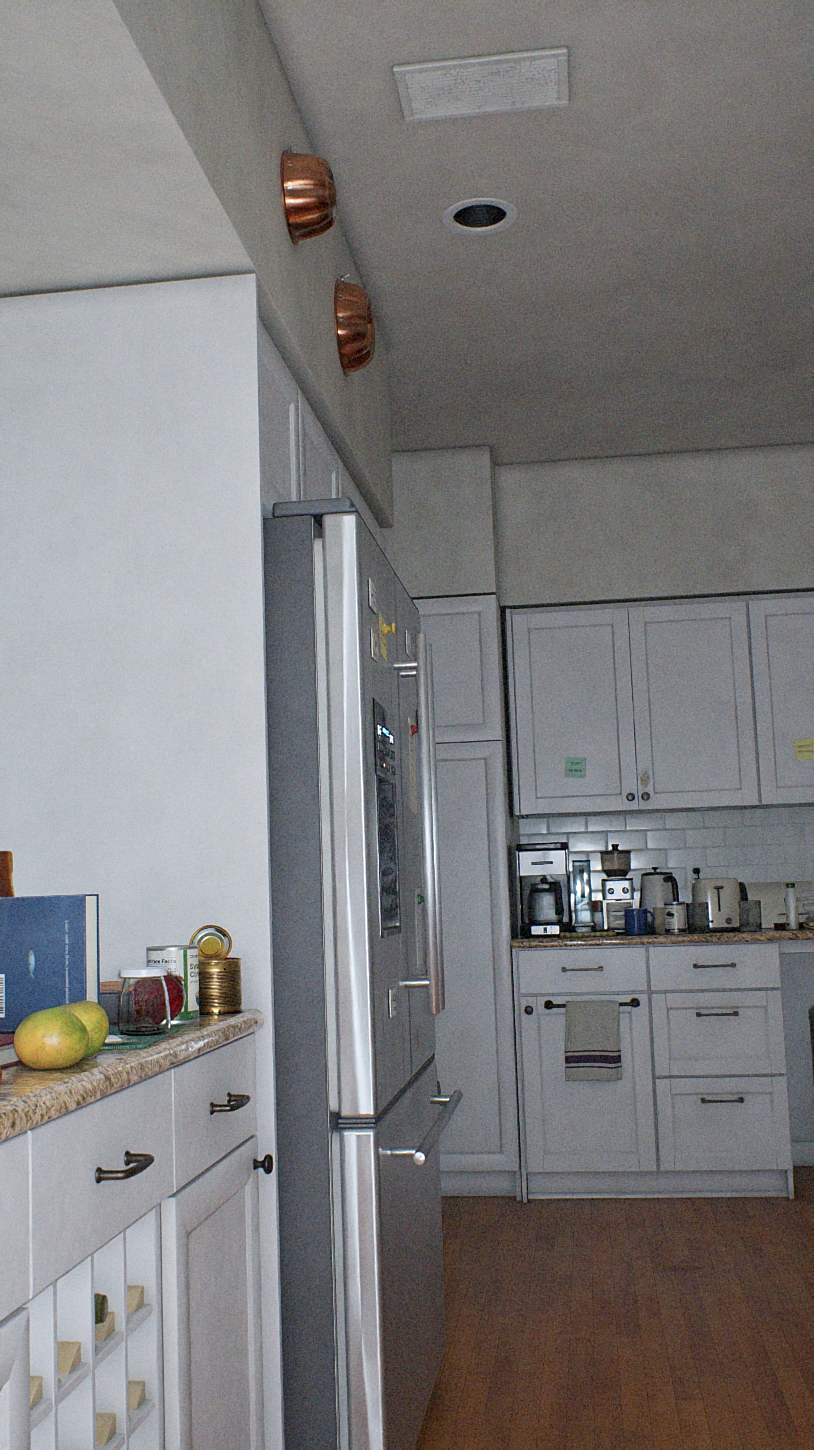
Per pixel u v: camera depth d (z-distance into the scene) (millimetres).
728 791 5168
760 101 2927
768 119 2998
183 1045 1802
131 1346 1741
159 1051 1710
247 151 2384
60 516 2397
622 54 2746
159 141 1984
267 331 2672
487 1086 4901
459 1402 2949
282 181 2664
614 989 4842
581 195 3309
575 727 5280
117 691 2346
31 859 2333
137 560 2369
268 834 2289
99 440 2404
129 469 2390
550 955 4886
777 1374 3044
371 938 2287
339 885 2299
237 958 2225
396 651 2802
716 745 5200
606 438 5129
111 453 2398
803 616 5212
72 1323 1533
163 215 2202
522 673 5326
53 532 2396
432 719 2812
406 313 3958
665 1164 4751
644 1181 4845
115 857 2313
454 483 5165
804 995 5335
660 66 2790
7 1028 1917
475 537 5130
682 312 4012
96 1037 1581
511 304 3920
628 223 3458
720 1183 4810
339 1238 2251
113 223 2222
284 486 2726
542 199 3323
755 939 4782
